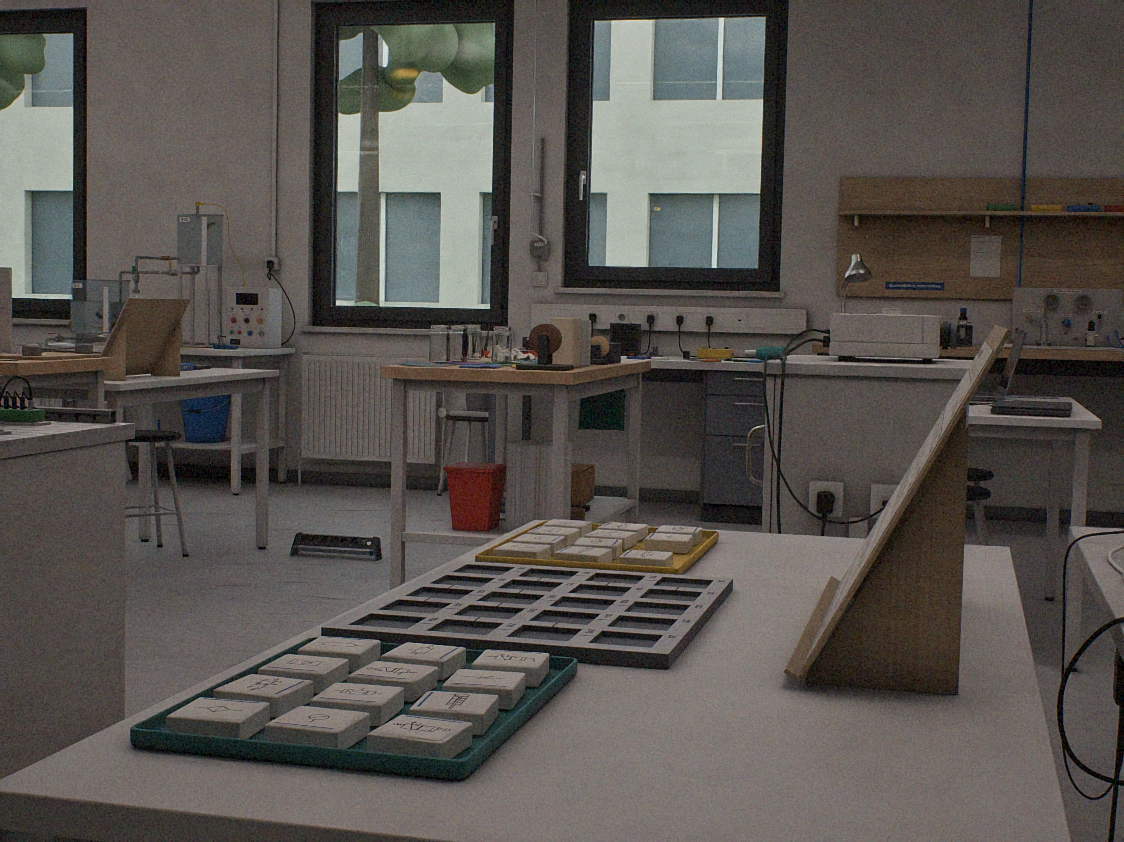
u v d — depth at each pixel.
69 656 3.047
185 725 1.064
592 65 8.583
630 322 8.372
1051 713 4.195
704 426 7.733
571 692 1.236
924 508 1.252
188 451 9.241
